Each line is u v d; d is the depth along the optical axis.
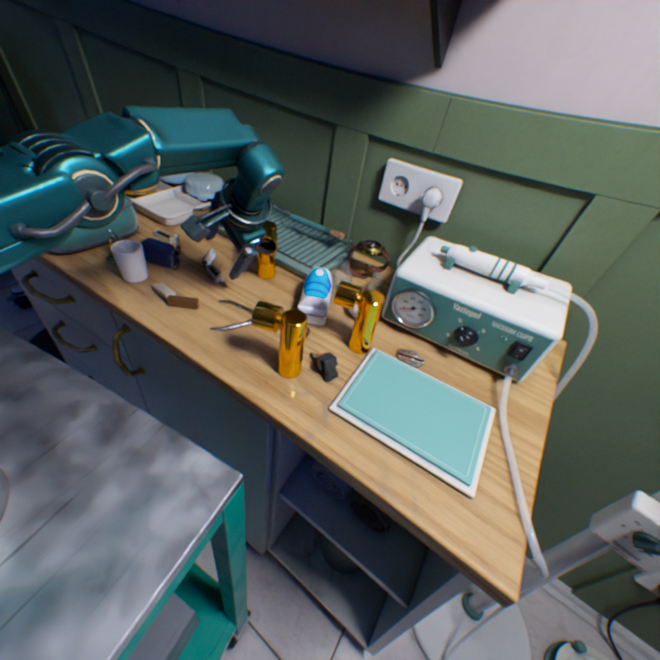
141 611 0.313
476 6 0.551
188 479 0.389
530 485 0.453
